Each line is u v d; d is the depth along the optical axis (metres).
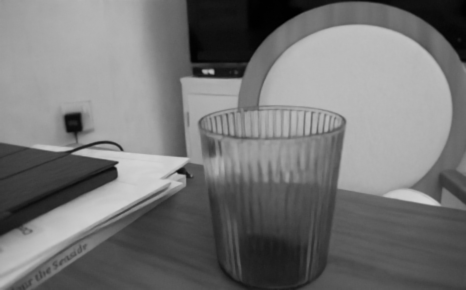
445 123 0.665
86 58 1.159
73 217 0.263
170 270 0.239
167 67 1.434
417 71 0.664
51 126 1.179
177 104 1.512
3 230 0.236
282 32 0.711
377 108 0.670
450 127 0.676
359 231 0.279
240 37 1.142
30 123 1.157
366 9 0.690
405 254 0.248
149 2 1.310
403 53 0.668
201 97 1.283
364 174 0.678
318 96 0.684
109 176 0.321
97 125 1.221
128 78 1.263
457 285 0.213
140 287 0.224
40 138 1.178
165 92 1.439
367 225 0.287
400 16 0.681
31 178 0.292
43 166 0.320
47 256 0.223
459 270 0.227
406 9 1.023
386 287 0.217
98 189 0.310
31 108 1.147
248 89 0.722
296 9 1.087
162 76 1.414
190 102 1.310
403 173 0.672
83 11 1.122
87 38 1.145
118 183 0.322
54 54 1.128
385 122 0.669
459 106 0.670
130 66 1.265
